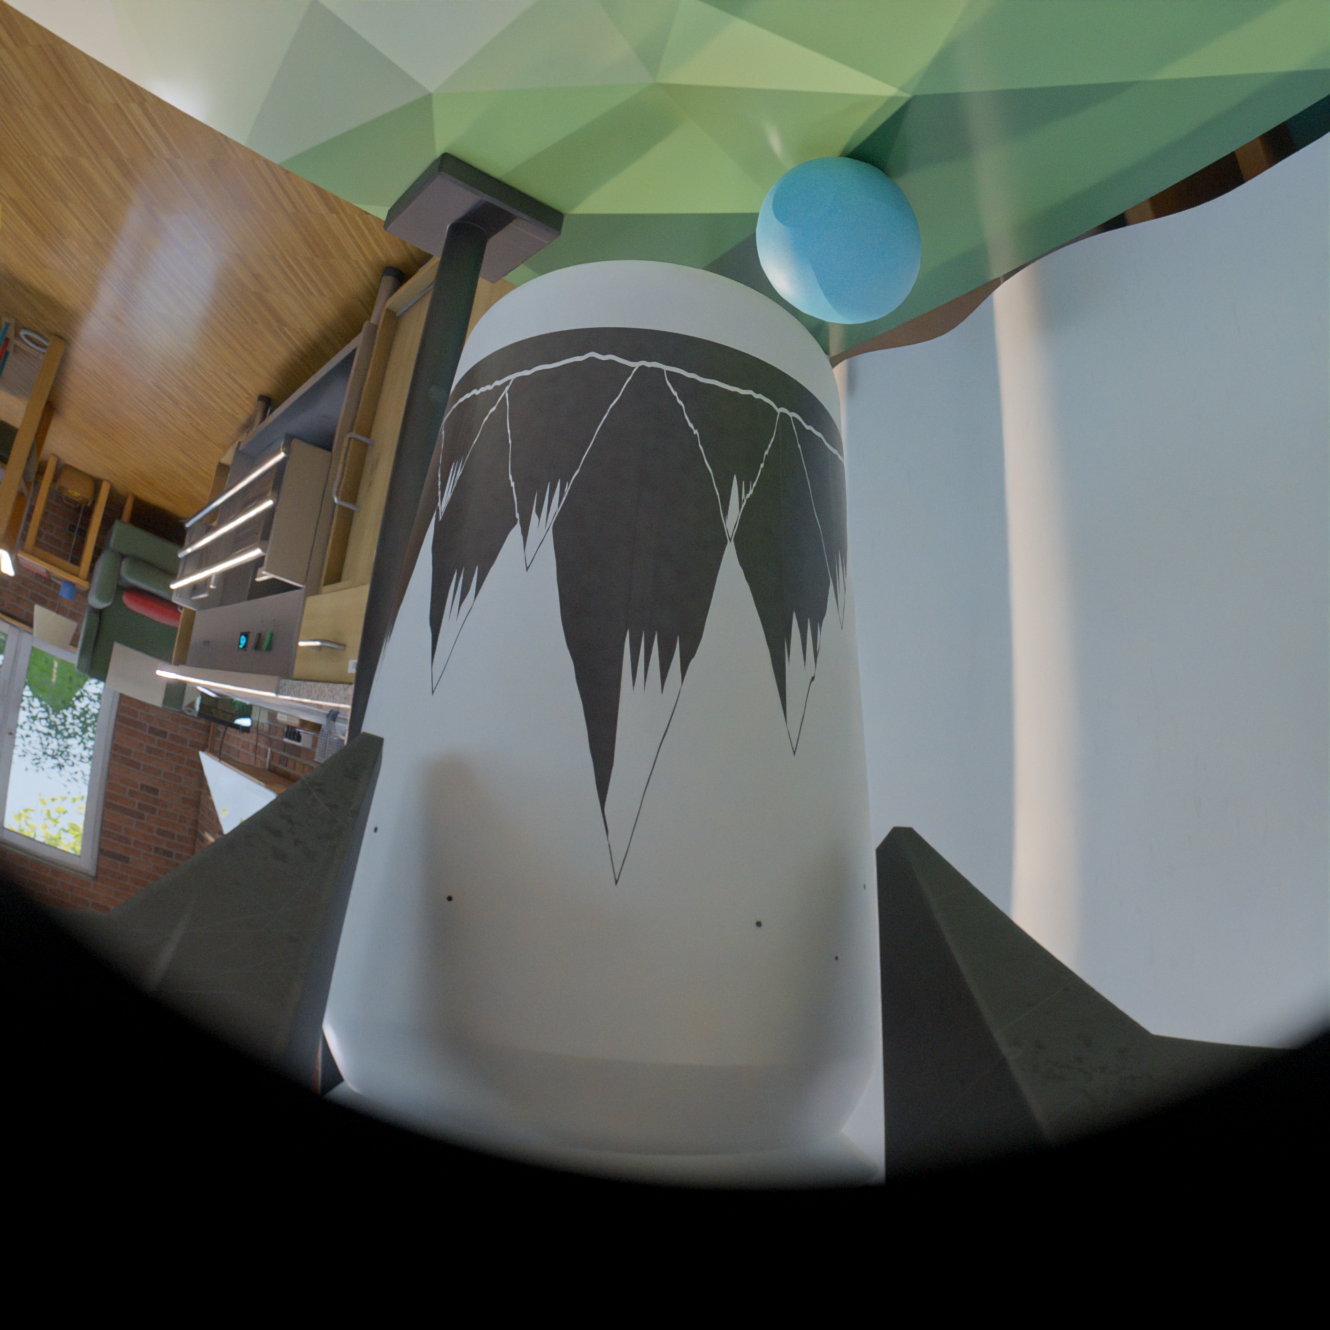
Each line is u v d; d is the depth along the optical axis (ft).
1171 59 1.065
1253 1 0.990
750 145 1.205
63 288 6.856
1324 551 0.881
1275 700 0.816
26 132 5.171
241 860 0.178
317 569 4.502
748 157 1.223
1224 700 0.851
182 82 1.156
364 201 1.336
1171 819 0.784
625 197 1.296
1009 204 1.280
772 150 1.211
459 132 1.208
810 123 1.170
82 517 13.154
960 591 1.249
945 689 1.170
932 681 1.190
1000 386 1.346
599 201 1.305
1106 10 1.014
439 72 1.126
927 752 1.120
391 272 5.975
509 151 1.233
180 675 5.960
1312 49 1.039
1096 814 0.840
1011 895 0.857
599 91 1.141
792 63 1.095
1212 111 1.128
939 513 1.361
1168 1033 0.588
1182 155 1.194
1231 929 0.652
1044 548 1.123
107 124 5.049
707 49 1.083
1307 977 0.554
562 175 1.266
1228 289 1.174
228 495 5.752
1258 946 0.619
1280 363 1.060
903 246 1.112
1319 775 0.720
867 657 1.257
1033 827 0.894
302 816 0.211
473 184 1.240
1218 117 1.136
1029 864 0.864
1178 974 0.640
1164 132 1.161
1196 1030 0.575
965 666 1.165
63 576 10.547
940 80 1.107
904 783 1.101
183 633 7.362
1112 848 0.797
